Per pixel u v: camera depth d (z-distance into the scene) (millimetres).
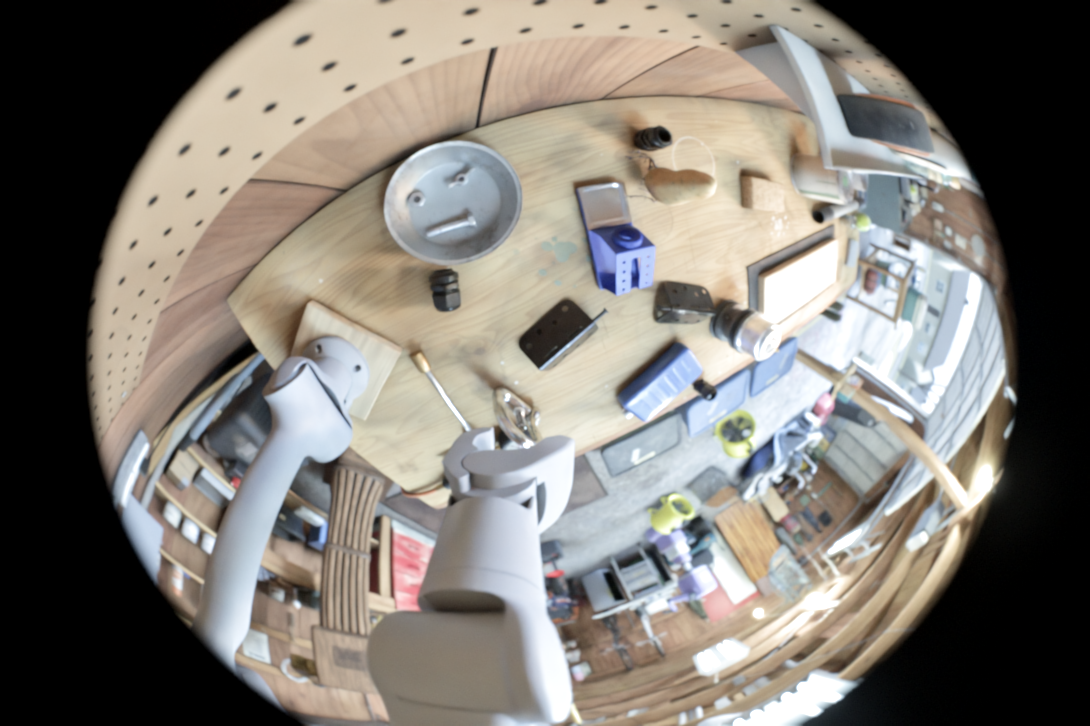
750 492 3341
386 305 325
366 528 1125
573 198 320
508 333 395
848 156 66
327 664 286
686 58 121
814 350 2489
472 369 408
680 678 1491
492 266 341
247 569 72
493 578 97
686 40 65
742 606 3135
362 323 325
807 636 749
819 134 61
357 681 289
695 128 289
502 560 111
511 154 271
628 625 3762
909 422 2013
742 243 419
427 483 512
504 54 96
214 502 709
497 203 298
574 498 2362
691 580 2643
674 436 1793
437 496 542
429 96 123
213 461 869
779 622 1592
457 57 83
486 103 179
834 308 1662
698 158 319
